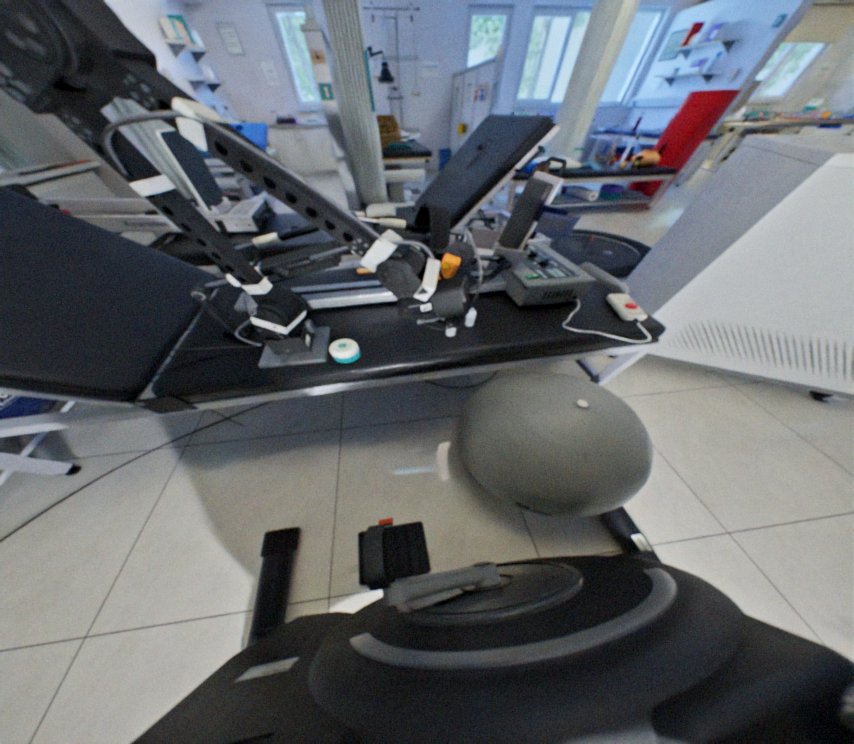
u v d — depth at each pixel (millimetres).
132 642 622
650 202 3093
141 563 731
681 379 1199
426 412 1084
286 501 843
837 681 197
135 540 770
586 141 5075
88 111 288
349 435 1011
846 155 546
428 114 4449
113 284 687
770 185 691
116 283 694
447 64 3978
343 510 822
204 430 1034
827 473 888
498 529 781
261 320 525
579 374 1228
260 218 1348
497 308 802
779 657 219
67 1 211
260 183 304
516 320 755
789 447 957
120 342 612
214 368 627
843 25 4583
